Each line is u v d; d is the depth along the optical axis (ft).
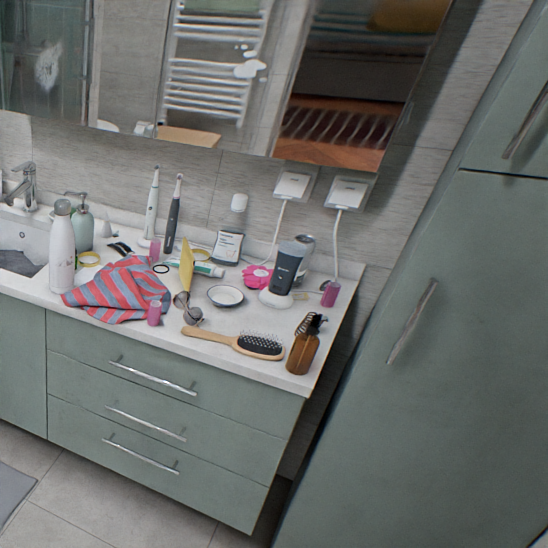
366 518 5.031
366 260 5.098
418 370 4.047
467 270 3.555
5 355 6.061
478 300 3.619
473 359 3.830
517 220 3.305
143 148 5.568
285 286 4.836
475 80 4.118
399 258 4.714
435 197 3.872
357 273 5.149
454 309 3.712
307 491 5.202
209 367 4.673
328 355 5.794
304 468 5.462
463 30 4.015
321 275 5.279
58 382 5.839
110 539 6.486
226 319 4.869
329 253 5.219
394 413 4.323
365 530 5.115
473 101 4.180
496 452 4.115
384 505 4.854
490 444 4.102
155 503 6.812
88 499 6.879
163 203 5.781
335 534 5.327
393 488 4.711
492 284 3.535
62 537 6.522
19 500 6.877
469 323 3.717
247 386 4.582
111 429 5.814
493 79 3.804
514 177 3.209
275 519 6.625
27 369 5.994
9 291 5.384
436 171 4.497
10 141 6.352
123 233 5.994
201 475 5.482
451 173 3.501
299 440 6.595
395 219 4.809
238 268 5.424
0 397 6.576
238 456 5.079
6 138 6.358
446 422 4.165
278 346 4.515
